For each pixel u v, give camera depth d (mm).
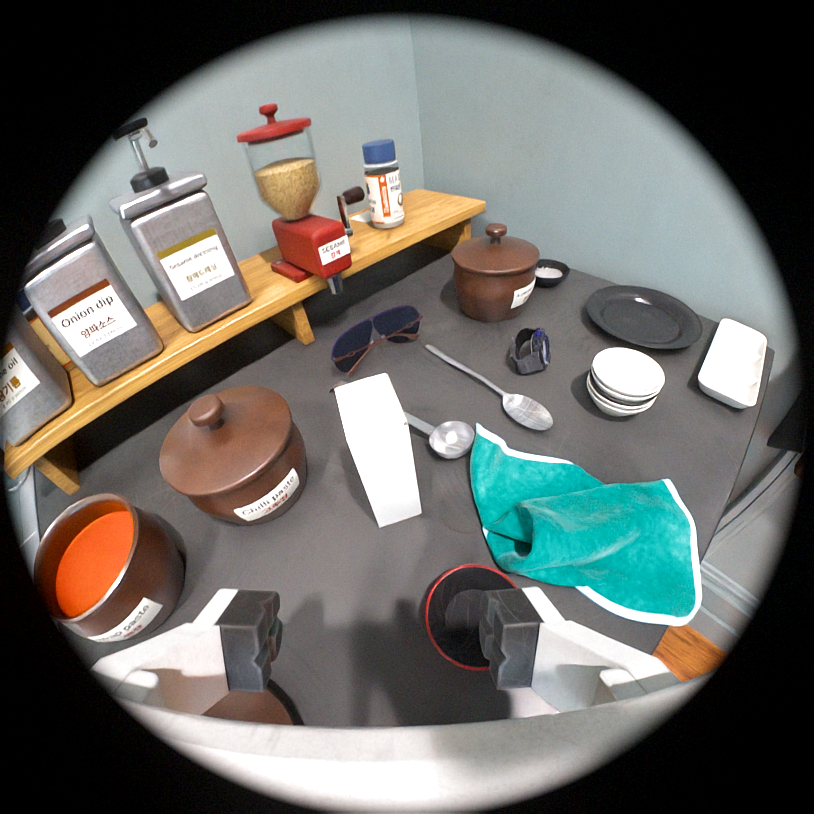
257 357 537
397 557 309
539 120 517
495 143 597
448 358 476
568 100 464
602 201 527
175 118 414
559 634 68
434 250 723
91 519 294
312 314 603
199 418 275
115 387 373
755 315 442
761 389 383
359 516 340
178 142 437
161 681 56
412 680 244
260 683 71
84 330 330
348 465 382
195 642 64
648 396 339
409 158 715
